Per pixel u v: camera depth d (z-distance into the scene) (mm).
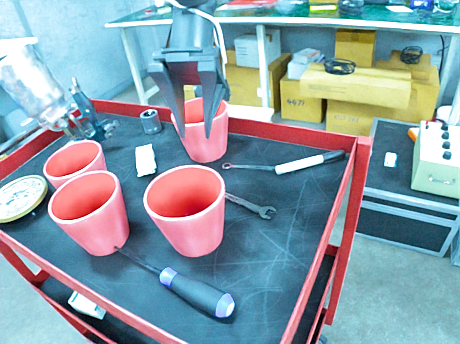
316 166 567
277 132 633
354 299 1179
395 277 1224
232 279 406
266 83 1992
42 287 794
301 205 497
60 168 539
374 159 1391
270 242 447
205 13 380
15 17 2051
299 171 562
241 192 537
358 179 579
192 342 343
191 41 378
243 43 2169
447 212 1115
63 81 2542
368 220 1330
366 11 1554
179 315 373
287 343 313
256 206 500
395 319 1086
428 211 1156
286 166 548
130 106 793
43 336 1177
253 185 548
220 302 350
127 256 455
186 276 387
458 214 1097
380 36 2158
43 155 722
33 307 1291
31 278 773
